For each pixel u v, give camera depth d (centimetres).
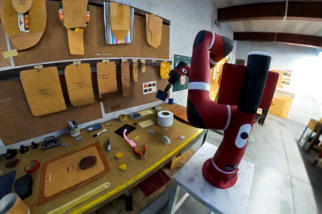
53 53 56.0
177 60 153.8
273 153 155.9
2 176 26.3
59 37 55.2
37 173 37.9
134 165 57.9
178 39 143.7
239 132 35.6
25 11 30.3
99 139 76.3
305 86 231.5
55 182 37.0
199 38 44.8
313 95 215.1
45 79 54.3
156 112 114.3
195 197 40.8
